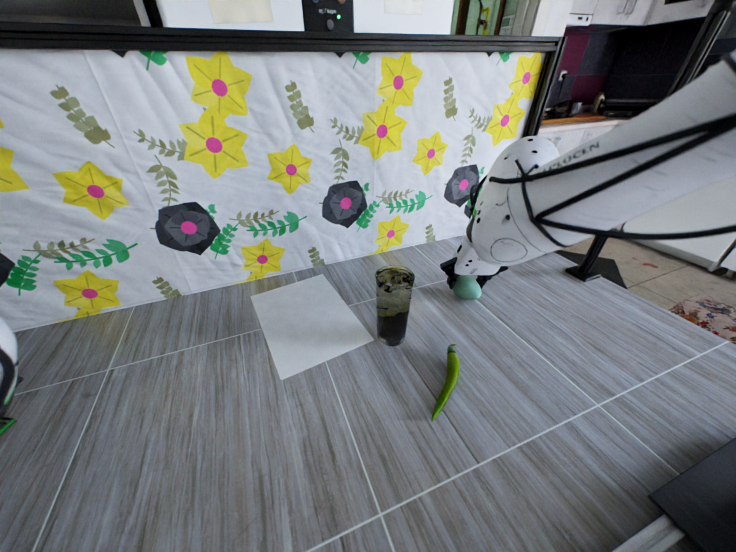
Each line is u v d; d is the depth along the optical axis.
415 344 0.614
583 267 0.800
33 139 0.518
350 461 0.429
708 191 1.962
